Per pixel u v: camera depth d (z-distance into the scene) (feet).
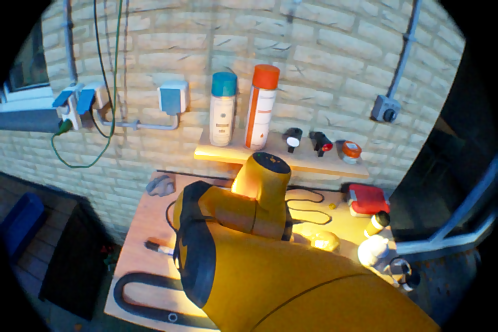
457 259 4.869
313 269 0.371
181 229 0.675
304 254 0.439
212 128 2.019
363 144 2.424
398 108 1.899
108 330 3.093
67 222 2.837
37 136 2.521
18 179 3.403
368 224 2.499
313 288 0.322
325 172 2.087
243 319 0.349
